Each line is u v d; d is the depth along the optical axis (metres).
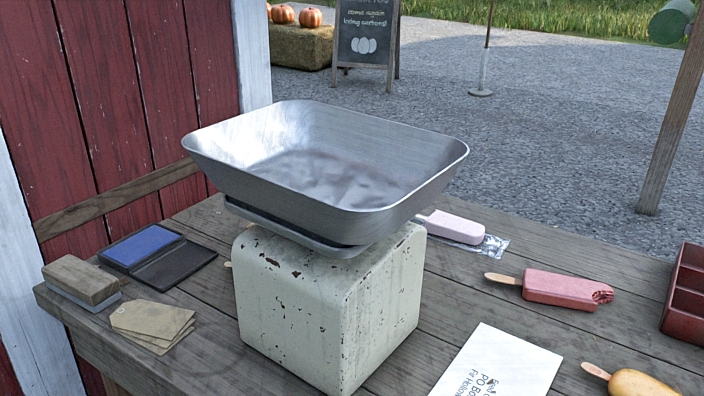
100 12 0.769
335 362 0.533
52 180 0.780
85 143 0.815
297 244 0.559
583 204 2.636
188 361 0.617
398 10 4.193
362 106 3.935
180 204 1.004
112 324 0.661
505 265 0.795
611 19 6.843
